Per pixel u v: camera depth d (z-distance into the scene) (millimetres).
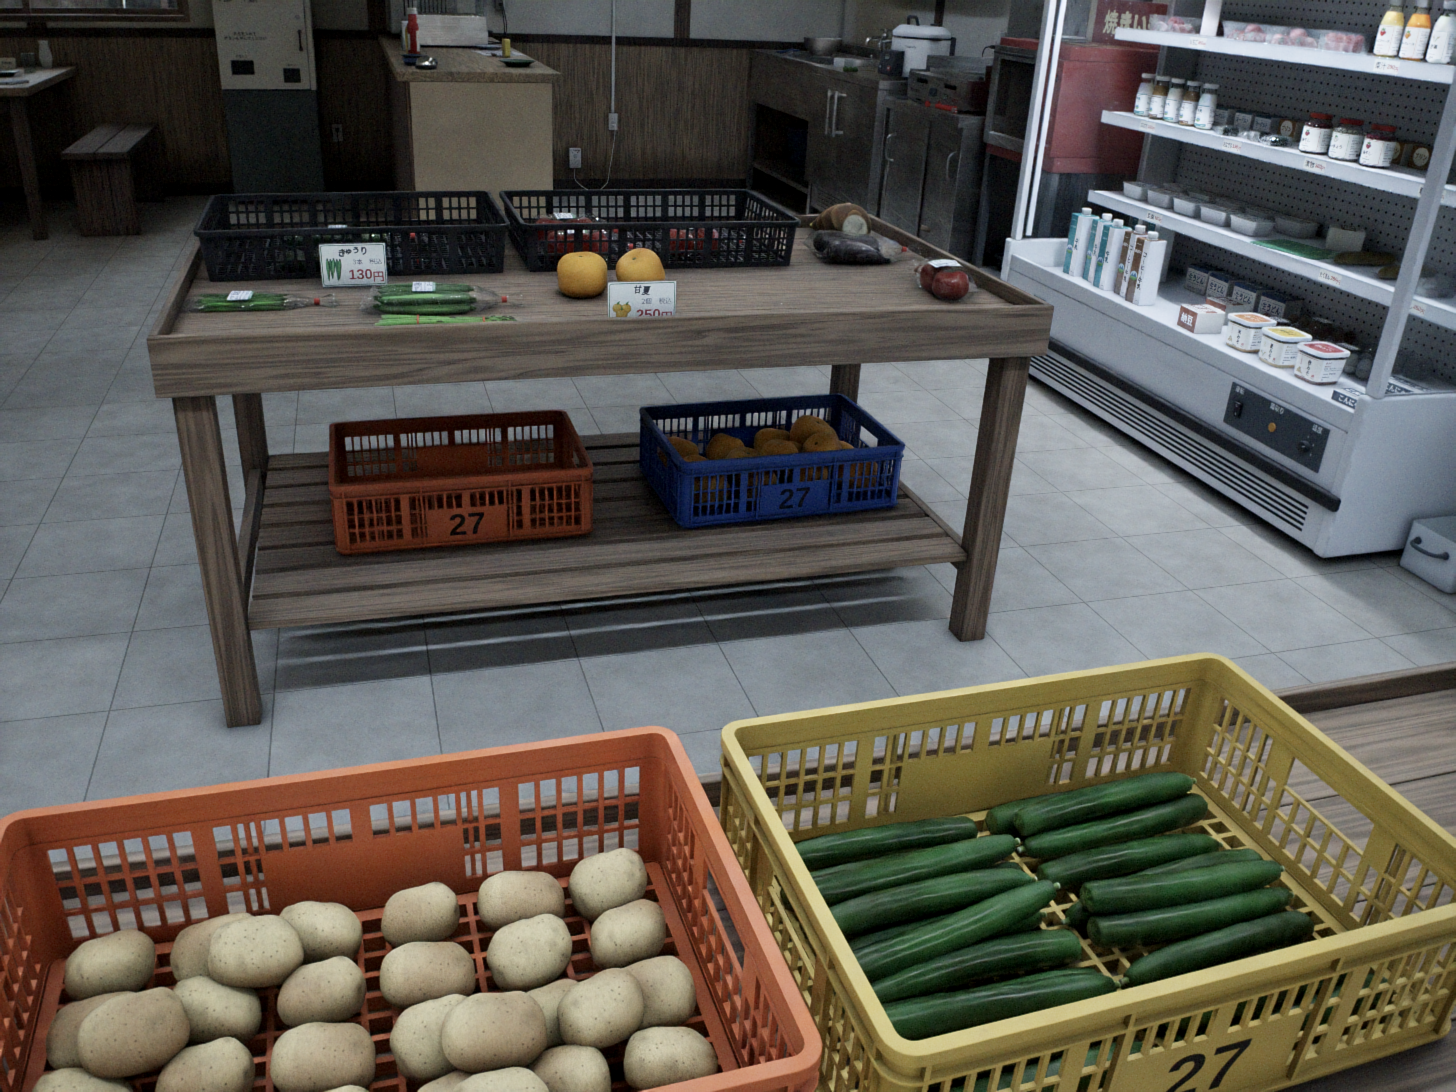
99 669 2302
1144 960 939
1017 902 949
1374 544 2987
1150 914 976
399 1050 816
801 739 1030
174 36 6390
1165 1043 793
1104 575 2882
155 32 6355
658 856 1047
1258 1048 832
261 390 1880
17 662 2309
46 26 6191
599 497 2654
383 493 2303
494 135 4725
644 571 2342
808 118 6477
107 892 900
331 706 2231
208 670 2320
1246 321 3401
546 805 1091
